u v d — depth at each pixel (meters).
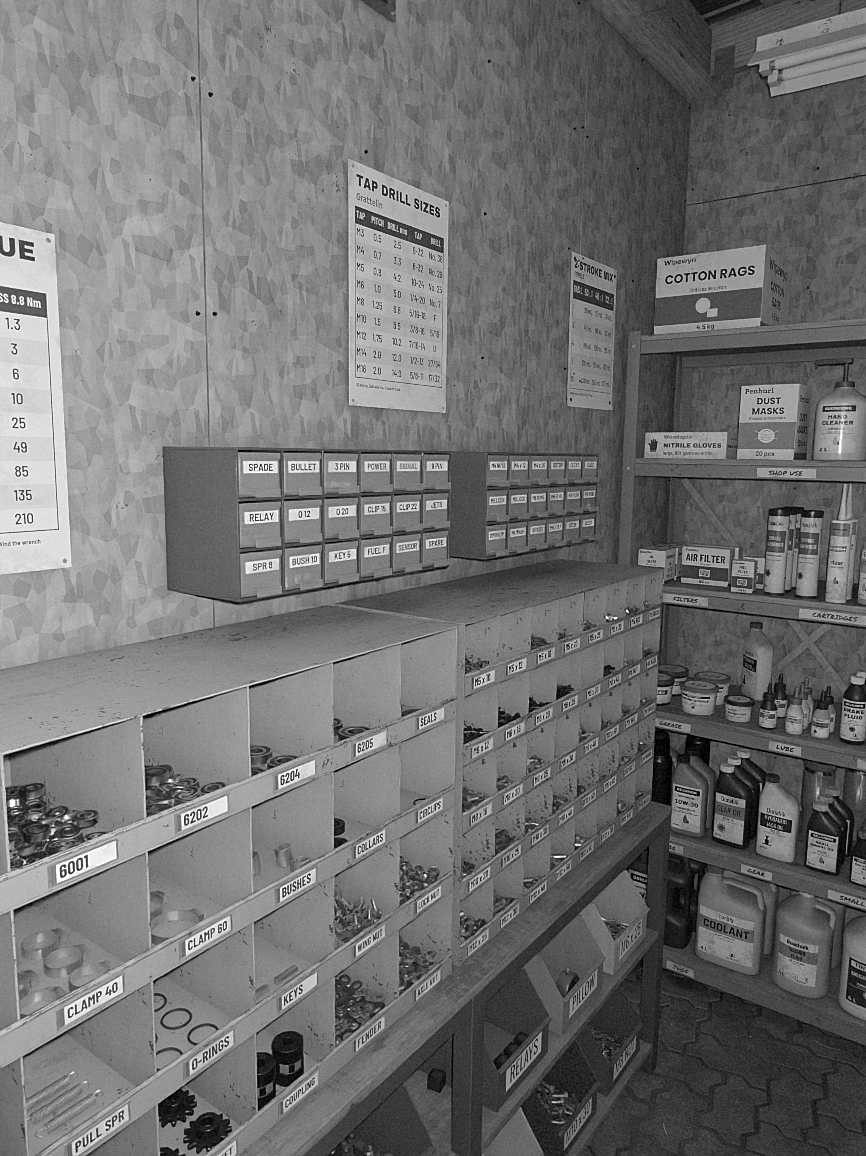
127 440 1.157
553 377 2.117
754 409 2.252
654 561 2.472
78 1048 1.019
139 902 0.911
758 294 2.240
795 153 2.505
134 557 1.184
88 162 1.073
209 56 1.204
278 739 1.183
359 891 1.327
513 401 1.972
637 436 2.581
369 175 1.485
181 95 1.173
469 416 1.829
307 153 1.374
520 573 1.937
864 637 2.538
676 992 2.541
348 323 1.492
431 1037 1.302
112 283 1.116
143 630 1.208
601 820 1.985
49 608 1.089
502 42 1.793
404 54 1.543
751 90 2.558
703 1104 2.103
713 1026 2.391
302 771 1.073
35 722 0.837
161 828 0.904
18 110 0.997
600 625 1.781
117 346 1.131
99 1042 0.997
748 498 2.697
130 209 1.127
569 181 2.086
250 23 1.257
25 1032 0.798
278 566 1.185
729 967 2.477
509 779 1.573
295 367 1.399
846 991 2.285
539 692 1.666
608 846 1.897
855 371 2.473
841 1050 2.301
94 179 1.082
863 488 2.495
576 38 2.045
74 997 0.838
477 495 1.620
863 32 1.777
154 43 1.132
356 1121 1.164
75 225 1.067
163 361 1.192
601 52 2.154
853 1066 2.245
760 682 2.588
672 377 2.768
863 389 2.466
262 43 1.278
